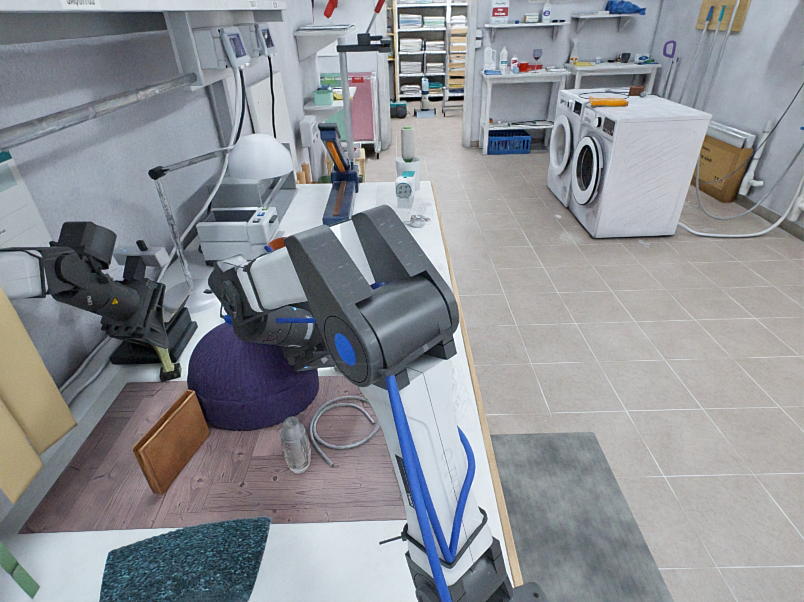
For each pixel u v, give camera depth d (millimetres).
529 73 4958
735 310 2590
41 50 854
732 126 3971
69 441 742
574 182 3613
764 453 1775
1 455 433
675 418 1931
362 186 1777
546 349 2335
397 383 332
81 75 958
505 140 5333
